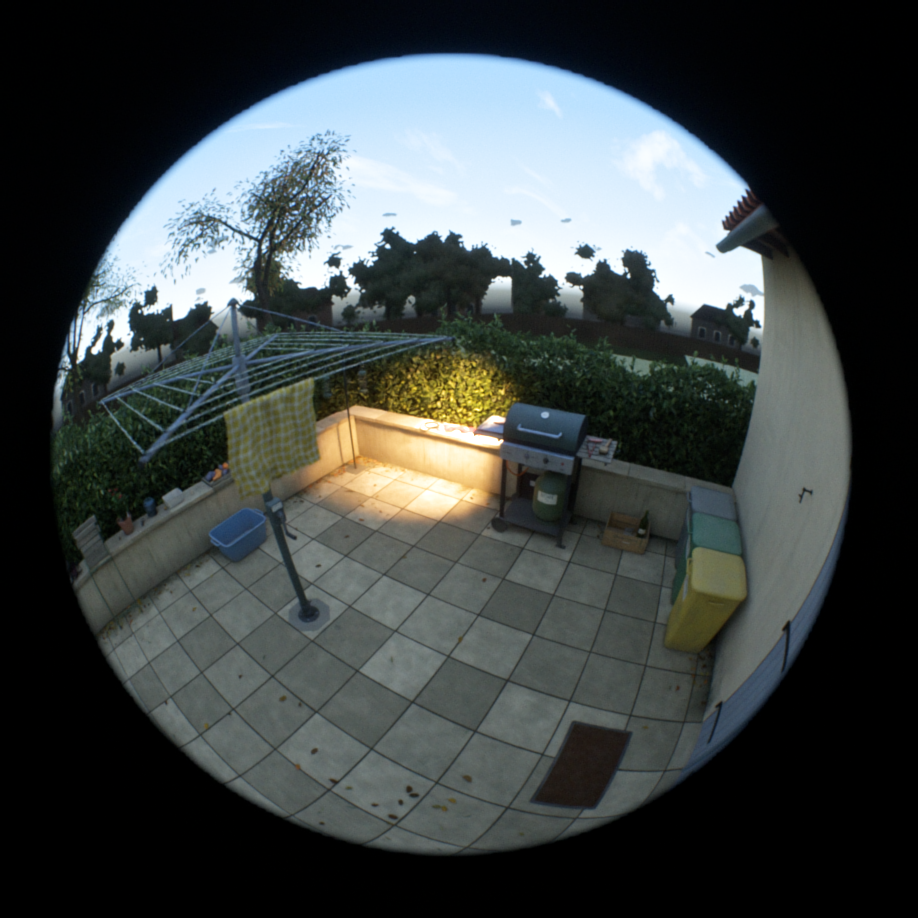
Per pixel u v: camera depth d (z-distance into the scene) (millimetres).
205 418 3238
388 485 4043
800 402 1363
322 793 1162
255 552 2988
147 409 2491
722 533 2074
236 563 2833
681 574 2242
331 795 1162
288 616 2377
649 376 3210
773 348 1880
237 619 2275
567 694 1817
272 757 1320
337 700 1798
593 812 961
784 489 1513
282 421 1086
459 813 1122
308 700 1767
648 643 2061
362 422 4451
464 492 3900
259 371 3848
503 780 1324
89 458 1950
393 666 2065
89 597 1556
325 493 3896
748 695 931
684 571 2188
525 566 2891
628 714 1596
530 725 1651
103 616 1700
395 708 1783
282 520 1967
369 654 2142
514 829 966
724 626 1877
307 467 3980
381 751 1503
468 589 2687
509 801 1182
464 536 3259
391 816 1076
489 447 3654
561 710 1719
